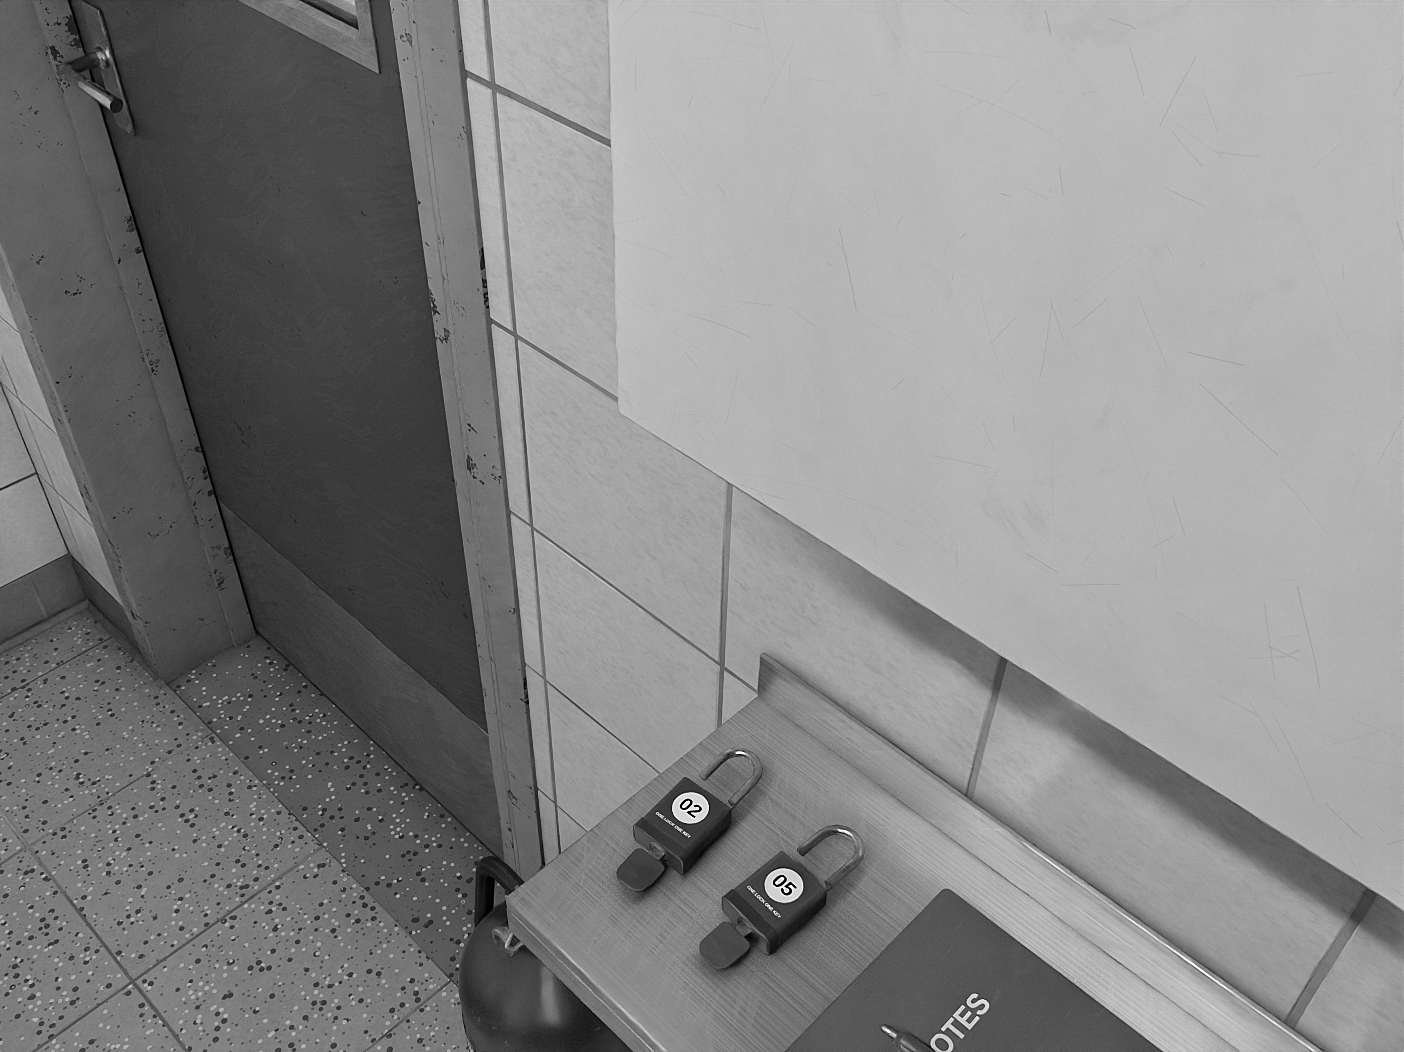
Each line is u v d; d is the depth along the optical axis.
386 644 1.860
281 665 2.242
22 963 1.839
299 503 1.837
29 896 1.915
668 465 0.858
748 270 0.464
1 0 1.529
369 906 1.911
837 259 0.431
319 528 1.829
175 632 2.166
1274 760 0.402
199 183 1.564
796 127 0.417
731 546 0.851
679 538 0.890
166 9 1.411
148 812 2.022
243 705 2.177
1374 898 0.619
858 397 0.455
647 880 0.783
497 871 1.150
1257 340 0.341
